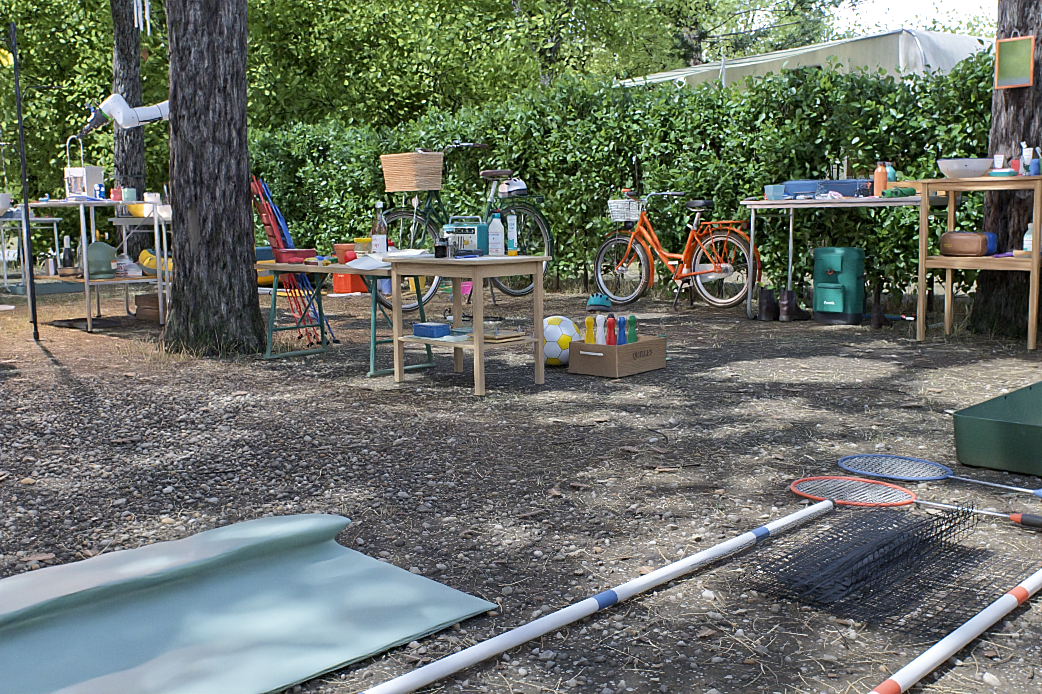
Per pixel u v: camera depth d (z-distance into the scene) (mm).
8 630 1646
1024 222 5176
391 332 5896
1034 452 2533
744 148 7277
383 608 1730
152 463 2851
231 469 2761
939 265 5055
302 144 11017
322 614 1711
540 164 8660
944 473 2545
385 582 1850
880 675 1488
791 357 4671
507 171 7557
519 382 4106
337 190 10708
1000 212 5284
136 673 1497
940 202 5858
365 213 10142
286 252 4985
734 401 3640
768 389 3864
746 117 7231
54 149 14093
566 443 3016
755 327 5857
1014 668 1504
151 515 2360
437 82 13227
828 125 6831
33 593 1680
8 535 2225
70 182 6485
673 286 7668
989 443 2608
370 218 10248
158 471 2778
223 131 5010
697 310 6959
